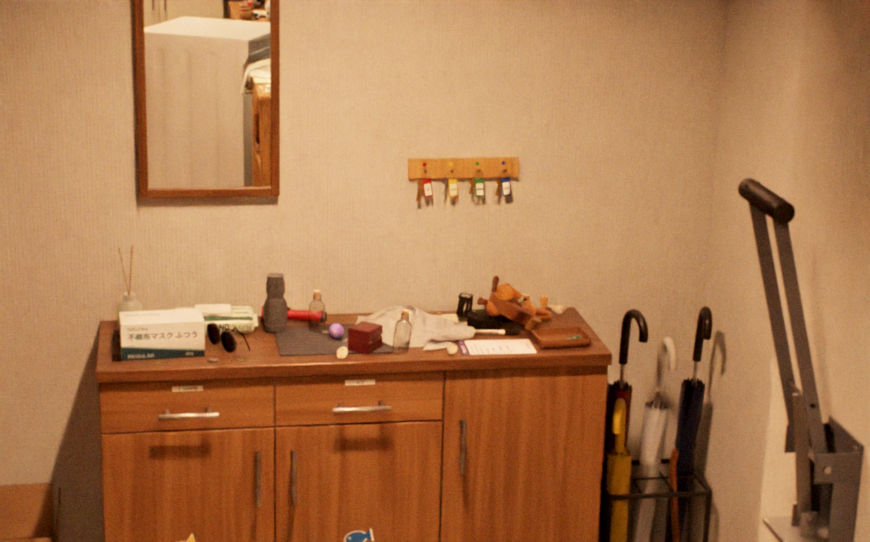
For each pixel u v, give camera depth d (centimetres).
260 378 374.8
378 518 389.9
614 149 411.1
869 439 203.1
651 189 415.8
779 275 375.7
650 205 417.0
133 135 390.2
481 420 386.9
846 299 208.8
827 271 214.5
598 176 412.5
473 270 414.2
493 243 413.0
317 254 406.2
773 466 235.0
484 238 412.2
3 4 376.7
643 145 412.1
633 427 434.2
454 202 408.2
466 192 408.0
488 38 397.7
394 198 405.3
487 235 412.1
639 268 421.5
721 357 415.6
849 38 206.0
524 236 413.8
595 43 402.4
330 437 381.9
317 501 386.0
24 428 406.7
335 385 378.4
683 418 419.1
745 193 201.3
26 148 387.0
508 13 396.7
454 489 391.0
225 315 393.6
